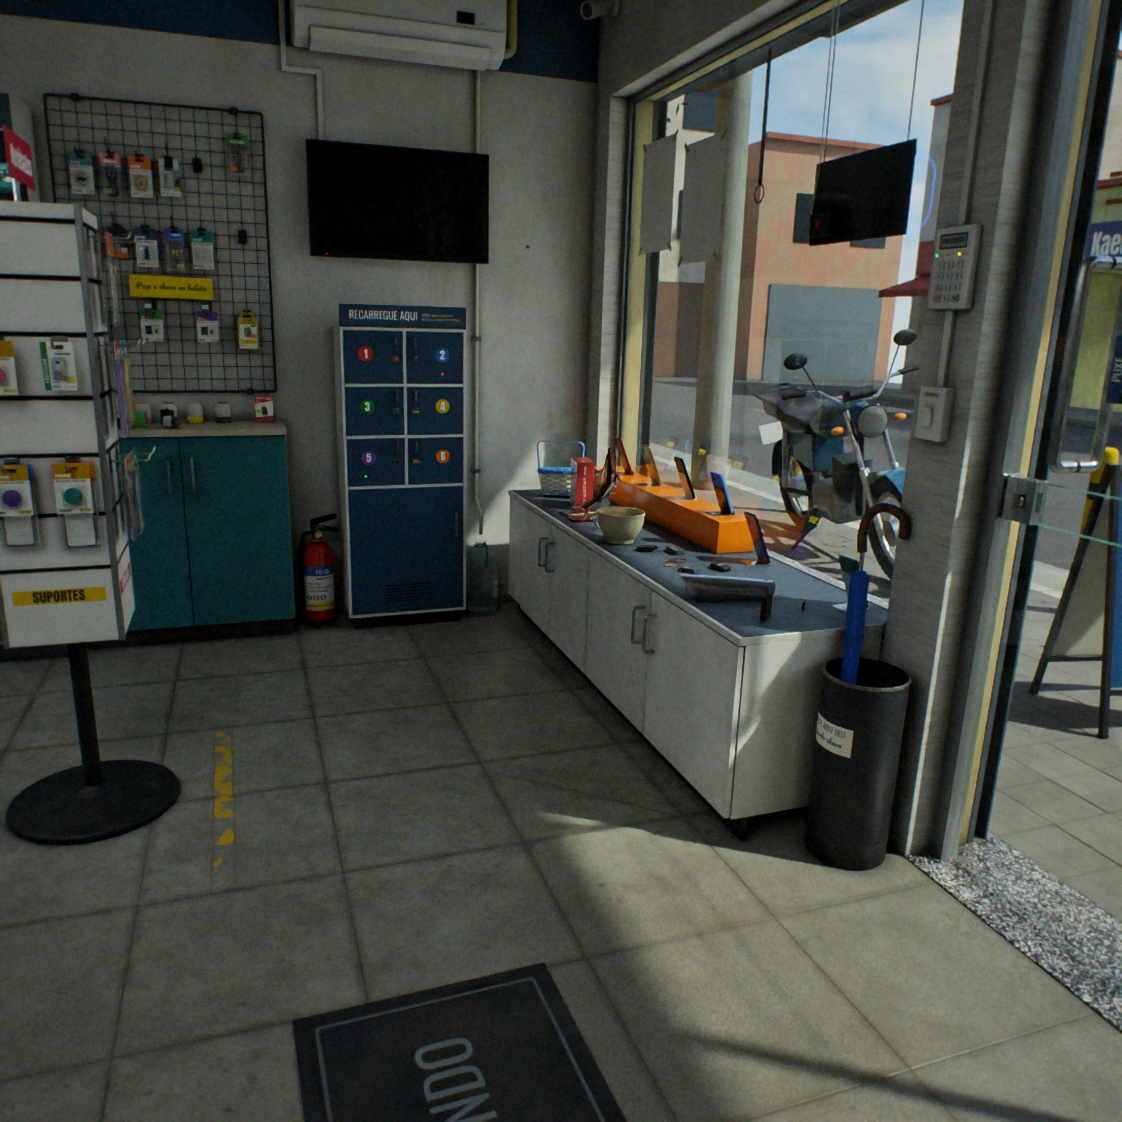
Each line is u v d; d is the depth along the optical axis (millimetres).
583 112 3796
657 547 2925
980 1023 1695
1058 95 1769
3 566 2049
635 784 2562
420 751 2724
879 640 2269
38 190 3211
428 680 3267
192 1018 1656
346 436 3544
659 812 2417
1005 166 1819
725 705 2212
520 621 3946
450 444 3689
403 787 2510
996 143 1831
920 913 2018
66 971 1763
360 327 3455
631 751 2762
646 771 2639
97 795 2337
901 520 2141
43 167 3219
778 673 2190
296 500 3818
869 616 2318
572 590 3233
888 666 2205
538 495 3844
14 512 1994
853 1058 1606
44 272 1928
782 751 2257
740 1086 1541
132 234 3366
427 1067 1557
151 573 3417
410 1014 1677
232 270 3510
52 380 1950
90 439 2041
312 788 2490
